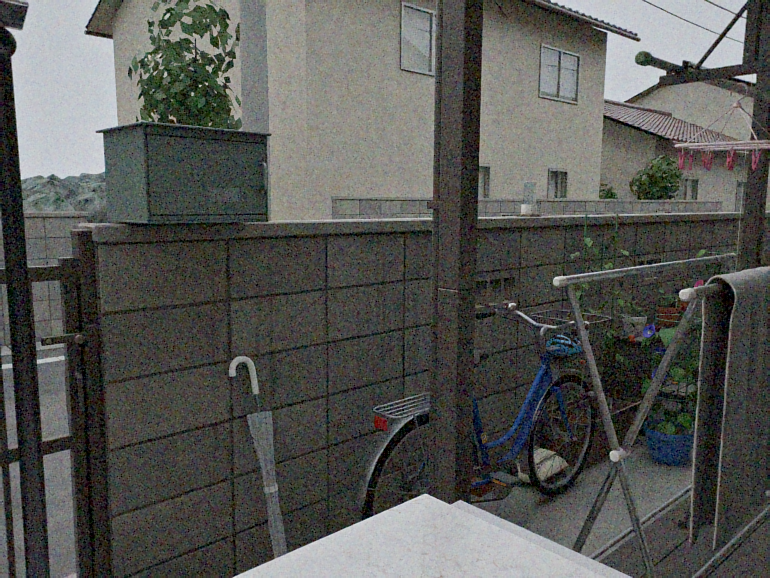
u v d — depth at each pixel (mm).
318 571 857
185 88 8639
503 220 3013
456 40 1532
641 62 1716
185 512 2053
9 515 1745
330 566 868
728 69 1761
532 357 3318
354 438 2528
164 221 1752
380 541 932
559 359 2844
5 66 571
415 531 961
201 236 1980
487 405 3095
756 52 1718
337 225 2339
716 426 1741
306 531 2401
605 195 17530
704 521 1781
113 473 1881
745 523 2692
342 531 960
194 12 7014
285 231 2188
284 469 2301
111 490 1884
